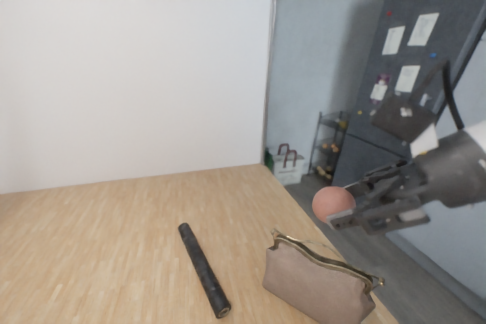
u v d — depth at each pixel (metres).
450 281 1.241
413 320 1.099
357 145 1.674
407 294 1.224
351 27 1.841
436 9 1.063
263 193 0.865
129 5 0.664
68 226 0.671
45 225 0.673
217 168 1.062
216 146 1.002
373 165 1.550
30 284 0.496
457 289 1.211
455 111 0.234
